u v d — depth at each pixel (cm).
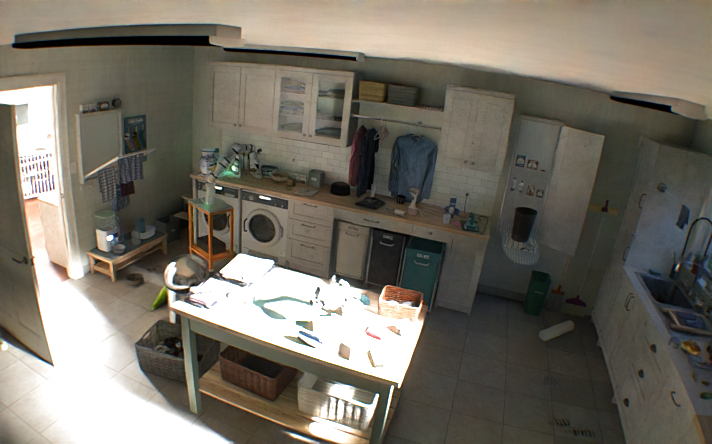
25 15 82.0
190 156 567.3
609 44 59.4
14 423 229.9
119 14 95.2
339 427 254.4
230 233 463.7
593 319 418.6
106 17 102.5
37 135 671.1
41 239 489.2
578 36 59.2
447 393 321.2
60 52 341.9
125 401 274.6
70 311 362.3
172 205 552.5
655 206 338.0
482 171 414.9
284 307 257.3
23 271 266.8
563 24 51.6
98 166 419.4
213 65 483.0
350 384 221.1
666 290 339.4
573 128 382.0
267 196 477.9
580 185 385.8
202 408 281.7
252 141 531.0
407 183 471.4
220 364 279.5
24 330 296.0
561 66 136.2
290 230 476.9
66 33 148.9
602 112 386.0
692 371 211.1
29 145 659.4
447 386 329.1
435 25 80.1
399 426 285.5
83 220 414.9
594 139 367.6
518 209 399.6
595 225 419.3
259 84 470.9
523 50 103.6
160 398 283.9
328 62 469.5
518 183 435.7
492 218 457.2
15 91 607.9
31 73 318.9
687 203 325.6
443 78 432.7
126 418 260.2
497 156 405.6
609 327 366.0
